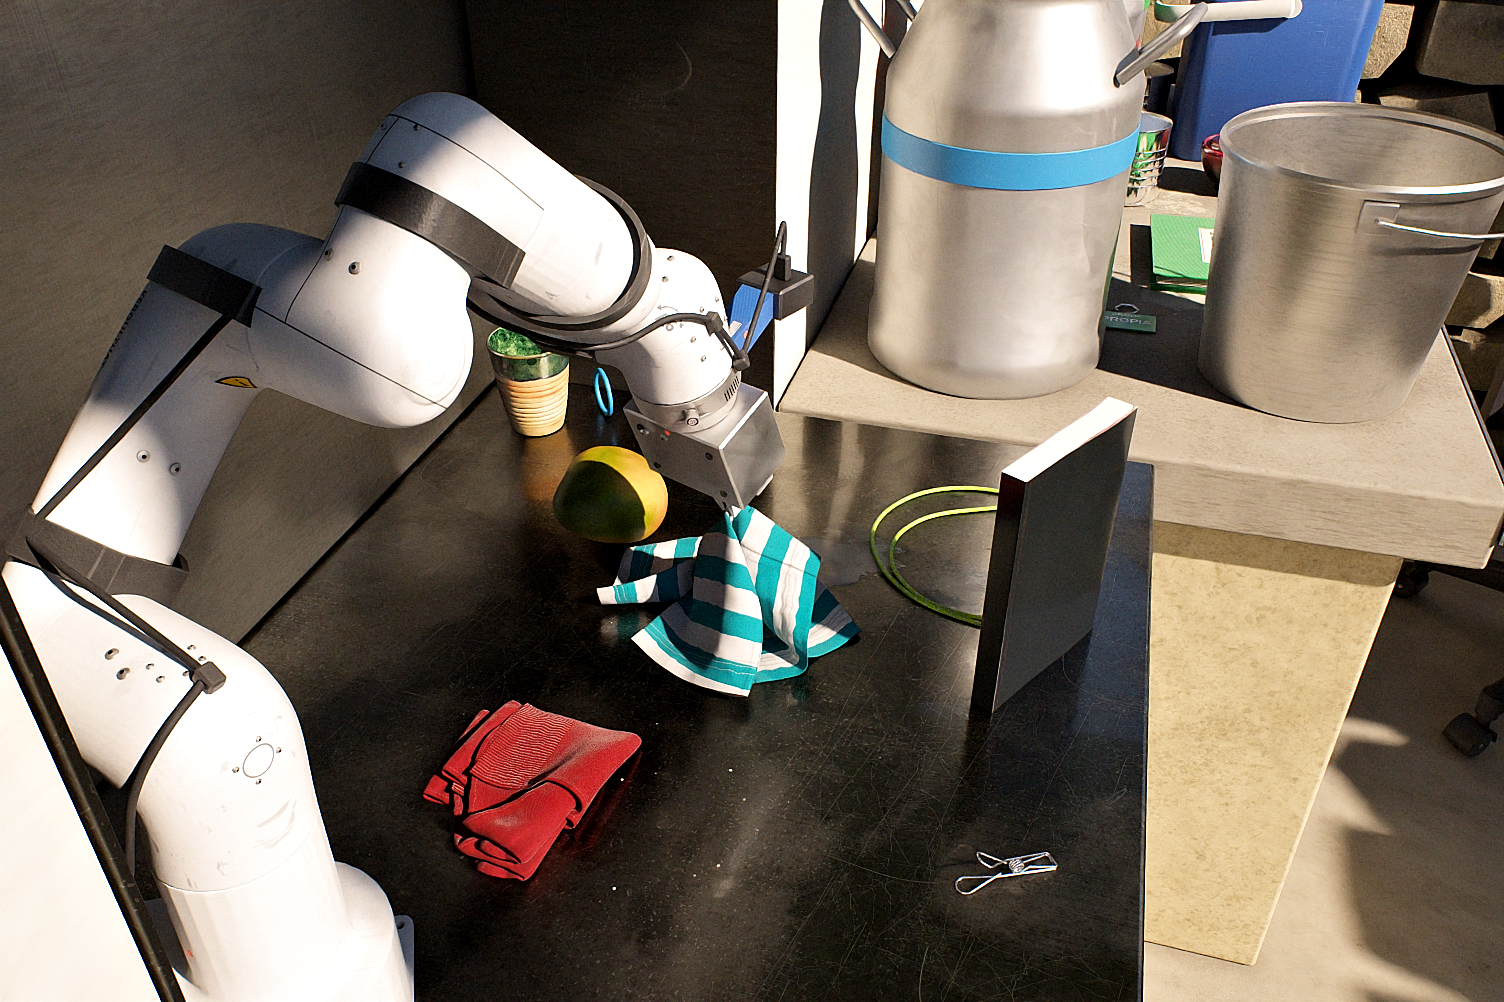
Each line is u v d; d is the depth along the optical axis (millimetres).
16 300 739
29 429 762
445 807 855
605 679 963
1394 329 1216
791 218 1274
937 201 1237
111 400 606
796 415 1307
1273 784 1461
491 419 1300
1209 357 1348
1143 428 1282
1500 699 1905
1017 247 1234
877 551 1101
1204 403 1326
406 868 812
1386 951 1664
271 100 932
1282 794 1466
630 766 886
